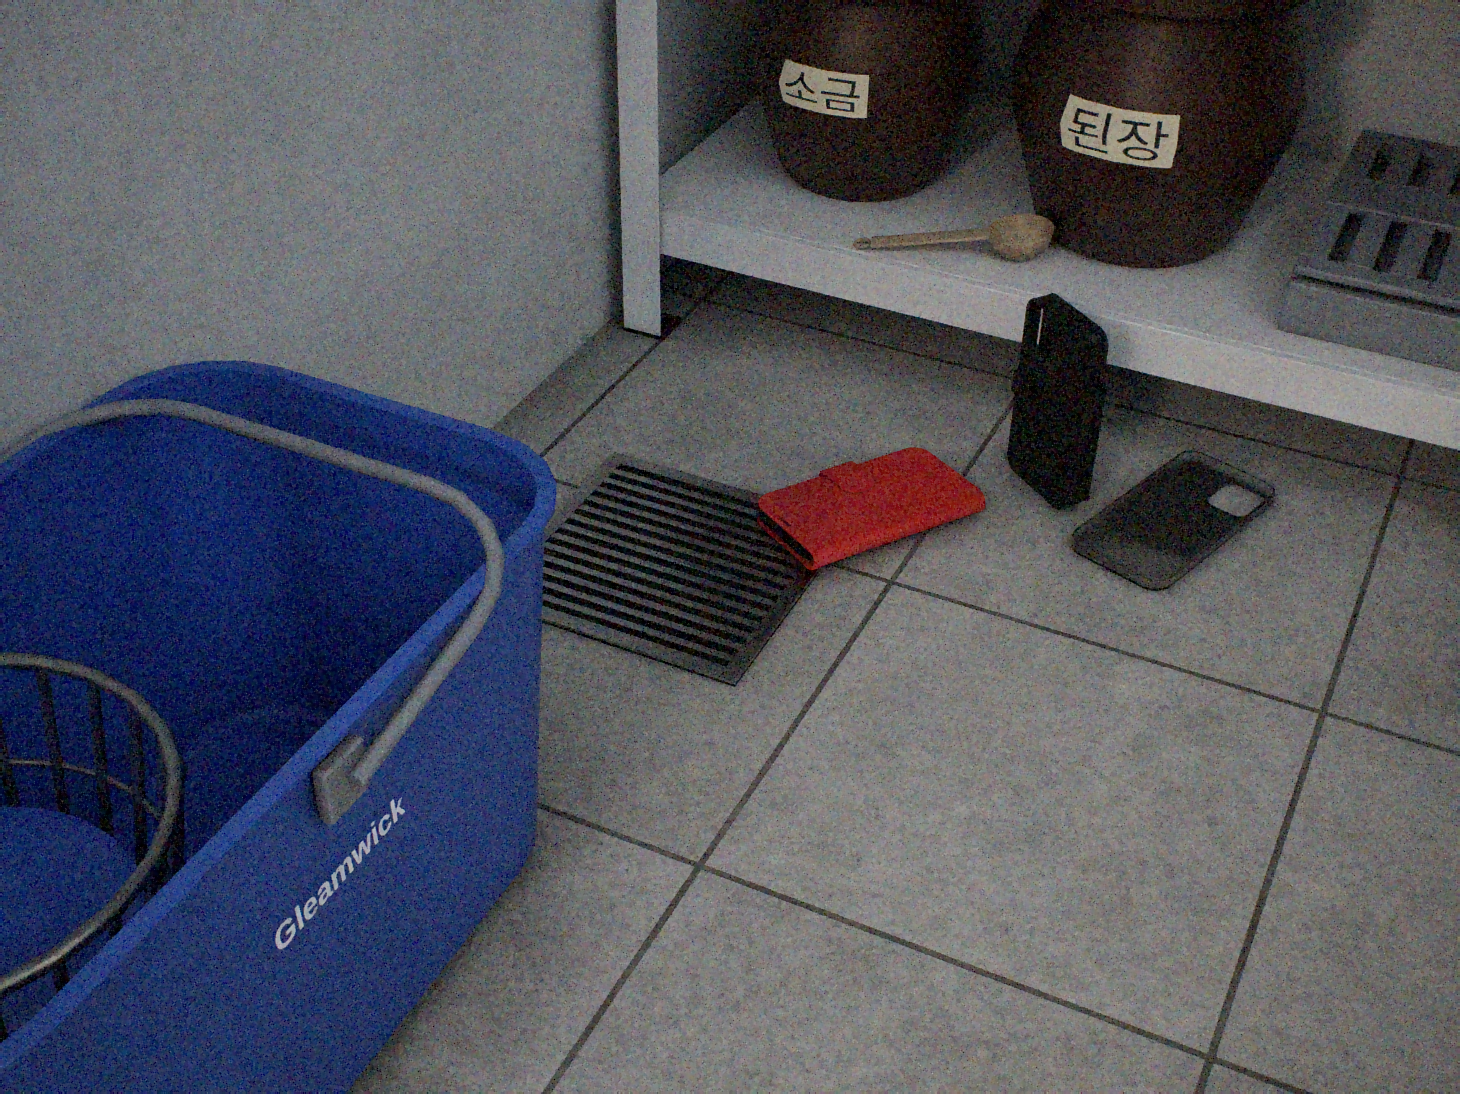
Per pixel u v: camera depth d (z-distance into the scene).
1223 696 1.162
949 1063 0.929
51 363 0.946
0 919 0.768
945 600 1.238
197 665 1.069
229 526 1.037
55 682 0.966
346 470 0.990
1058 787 1.093
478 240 1.306
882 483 1.315
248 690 1.100
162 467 0.998
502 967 0.975
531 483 0.912
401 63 1.158
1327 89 1.532
